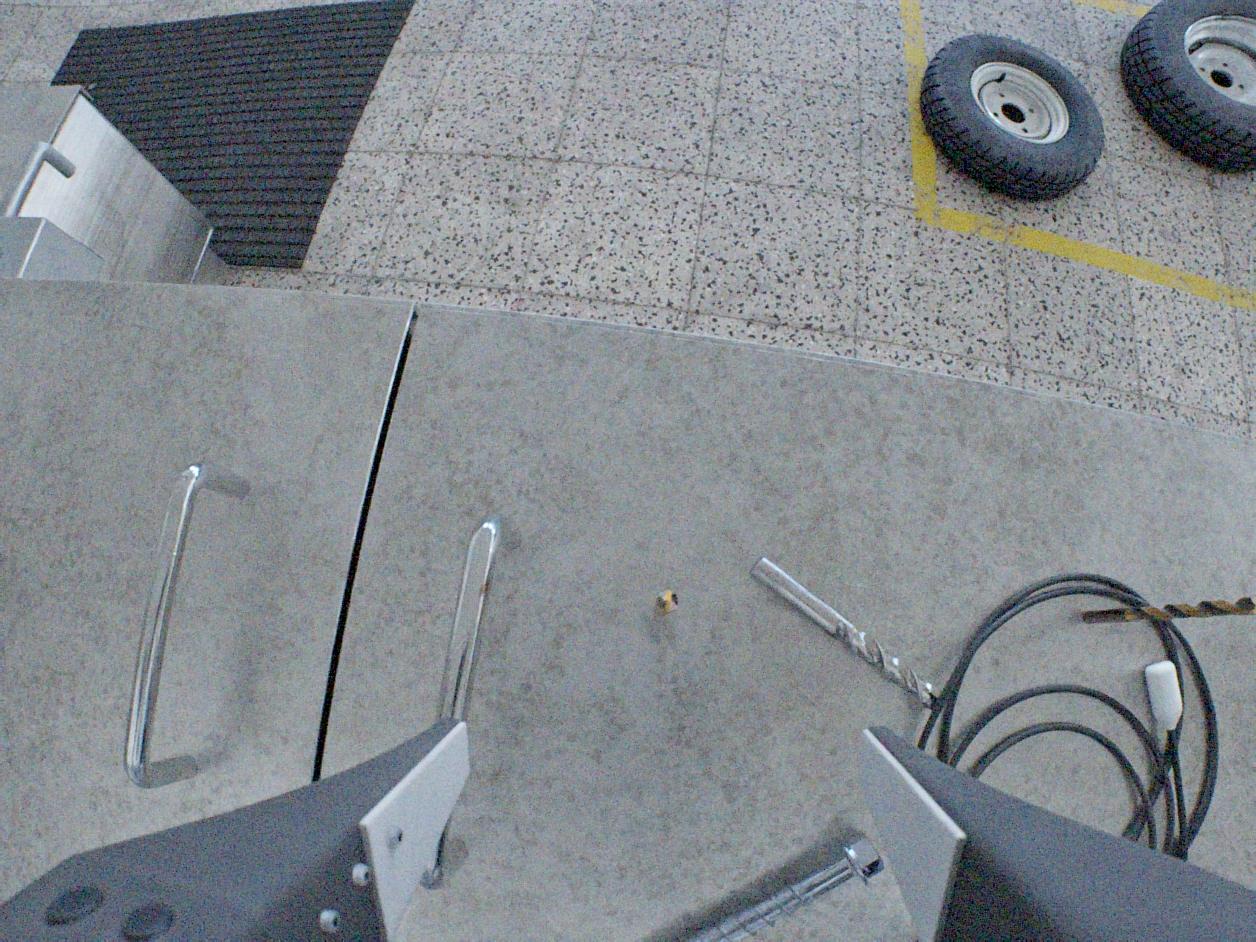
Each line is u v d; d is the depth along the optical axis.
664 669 0.269
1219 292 1.111
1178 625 0.260
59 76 1.407
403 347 0.327
